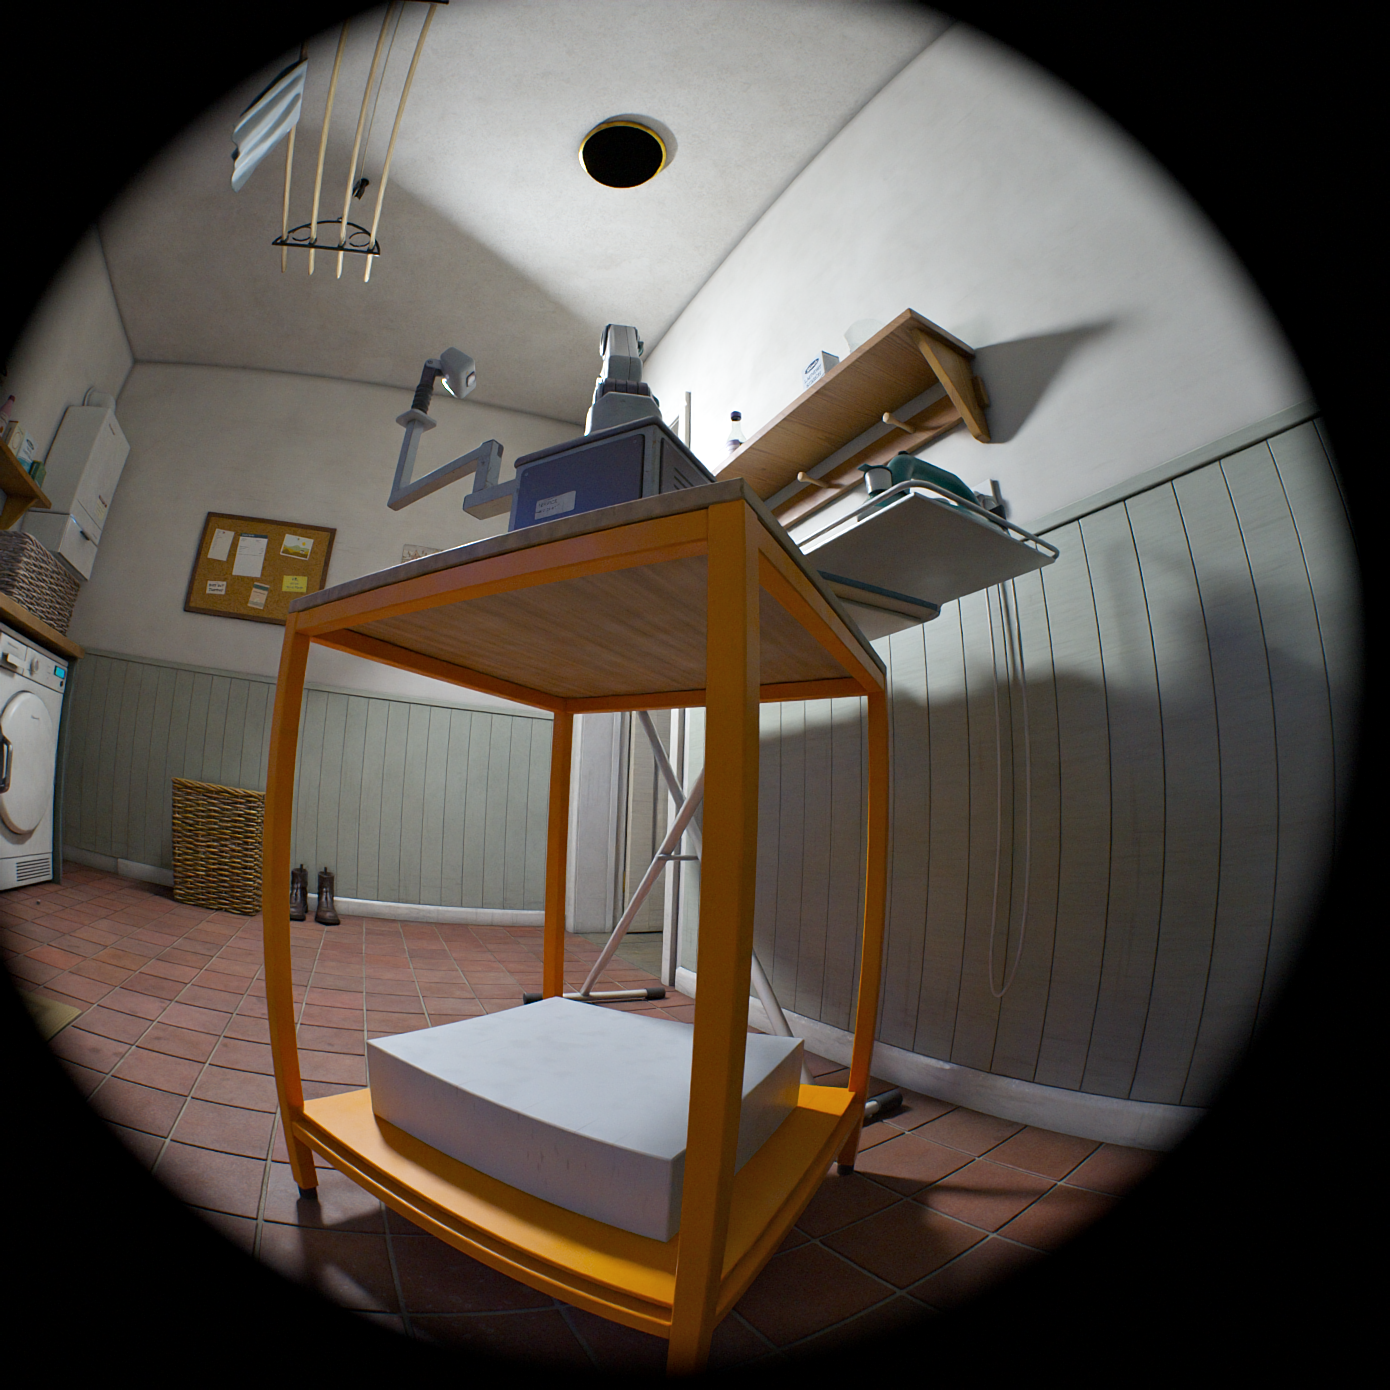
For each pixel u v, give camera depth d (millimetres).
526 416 3314
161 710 2245
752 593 381
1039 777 871
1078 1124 595
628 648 740
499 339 2702
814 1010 1246
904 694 1186
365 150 1480
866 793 1244
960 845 997
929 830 1072
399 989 1504
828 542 761
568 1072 568
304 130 1349
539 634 696
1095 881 733
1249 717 541
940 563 791
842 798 1308
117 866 1995
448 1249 445
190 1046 775
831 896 1282
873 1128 792
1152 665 702
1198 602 633
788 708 1535
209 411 2544
